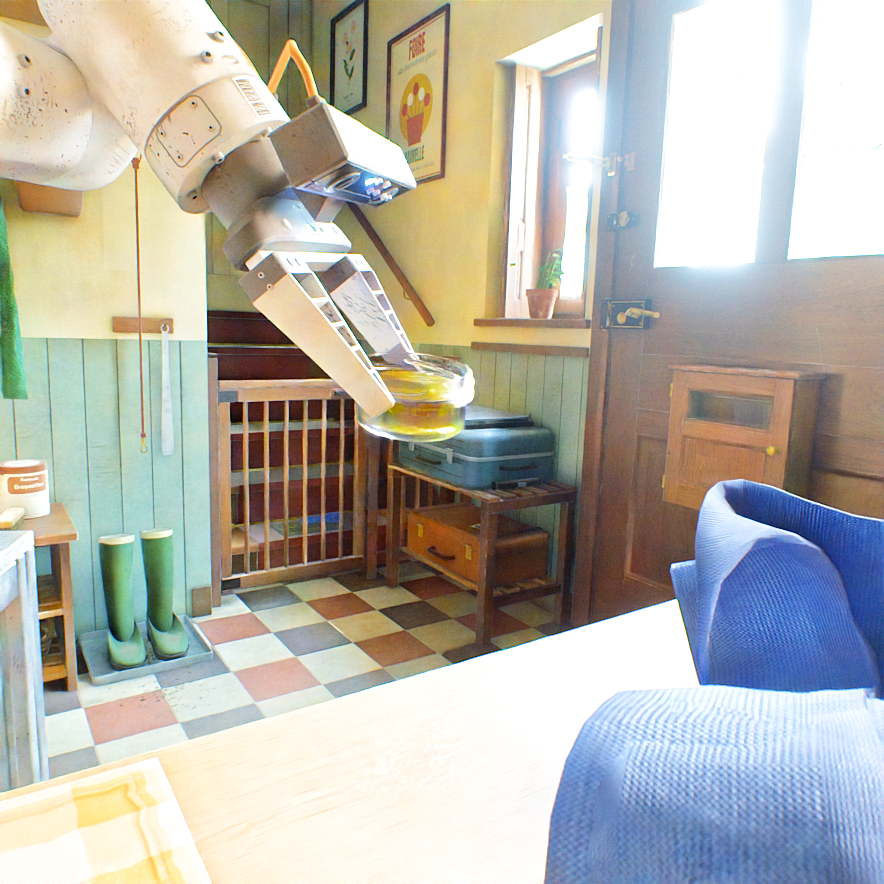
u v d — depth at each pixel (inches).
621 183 86.44
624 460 88.71
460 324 116.32
